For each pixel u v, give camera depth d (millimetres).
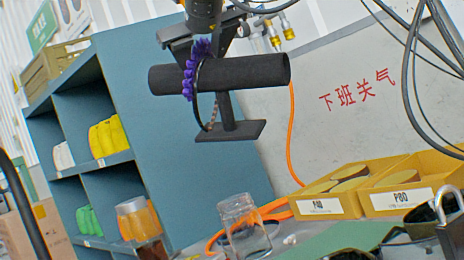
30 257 2335
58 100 1889
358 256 750
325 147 1452
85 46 2632
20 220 2364
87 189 1859
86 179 1868
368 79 1279
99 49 1428
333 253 773
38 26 3157
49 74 1972
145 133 1439
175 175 1454
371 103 1290
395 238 848
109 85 1421
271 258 986
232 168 1560
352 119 1350
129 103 1436
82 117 1925
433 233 735
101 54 1428
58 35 2954
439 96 1137
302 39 1444
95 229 2066
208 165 1519
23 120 4173
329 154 1446
